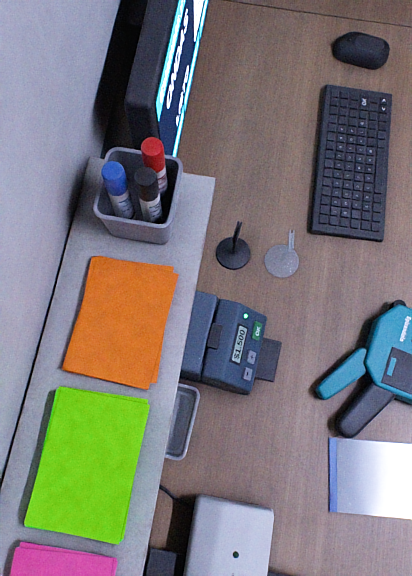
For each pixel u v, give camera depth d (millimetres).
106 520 587
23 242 562
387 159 1077
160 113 699
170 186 704
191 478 921
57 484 596
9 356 579
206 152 1094
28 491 611
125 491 595
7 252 527
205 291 1012
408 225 1052
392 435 943
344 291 1014
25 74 503
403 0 1198
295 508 909
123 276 669
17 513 605
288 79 1141
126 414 617
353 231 1032
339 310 1004
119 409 619
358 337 990
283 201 1065
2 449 608
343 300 1009
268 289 1014
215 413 950
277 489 917
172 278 669
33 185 564
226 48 1162
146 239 679
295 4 1194
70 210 700
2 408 586
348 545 895
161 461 620
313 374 971
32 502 591
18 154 515
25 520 586
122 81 858
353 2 1196
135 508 607
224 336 882
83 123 695
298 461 930
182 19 751
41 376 646
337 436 942
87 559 579
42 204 598
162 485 917
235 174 1080
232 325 887
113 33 765
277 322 997
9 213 517
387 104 1108
